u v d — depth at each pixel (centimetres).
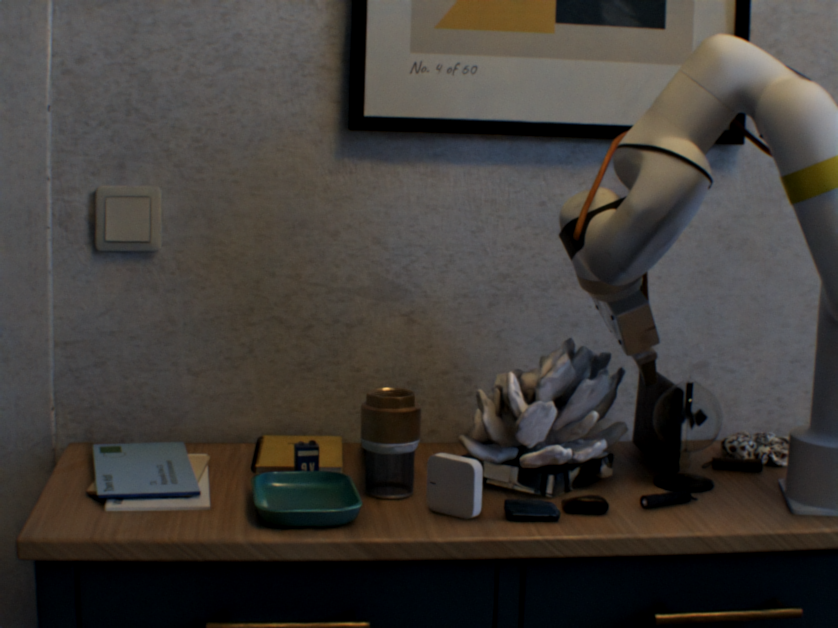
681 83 144.9
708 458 169.7
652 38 170.1
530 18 168.0
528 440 150.7
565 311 176.0
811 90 133.7
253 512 143.5
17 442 169.6
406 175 170.8
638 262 144.9
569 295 175.7
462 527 140.2
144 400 172.0
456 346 175.2
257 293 171.3
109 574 135.3
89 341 170.0
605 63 170.0
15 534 171.6
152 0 163.8
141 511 142.5
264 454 162.6
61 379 170.4
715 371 179.6
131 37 164.3
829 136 132.8
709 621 139.3
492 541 137.2
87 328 169.7
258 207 169.5
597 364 162.0
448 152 170.9
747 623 143.8
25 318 167.2
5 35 161.1
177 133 166.9
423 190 171.4
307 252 171.1
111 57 164.4
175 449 163.6
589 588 141.1
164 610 136.6
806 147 133.2
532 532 139.0
